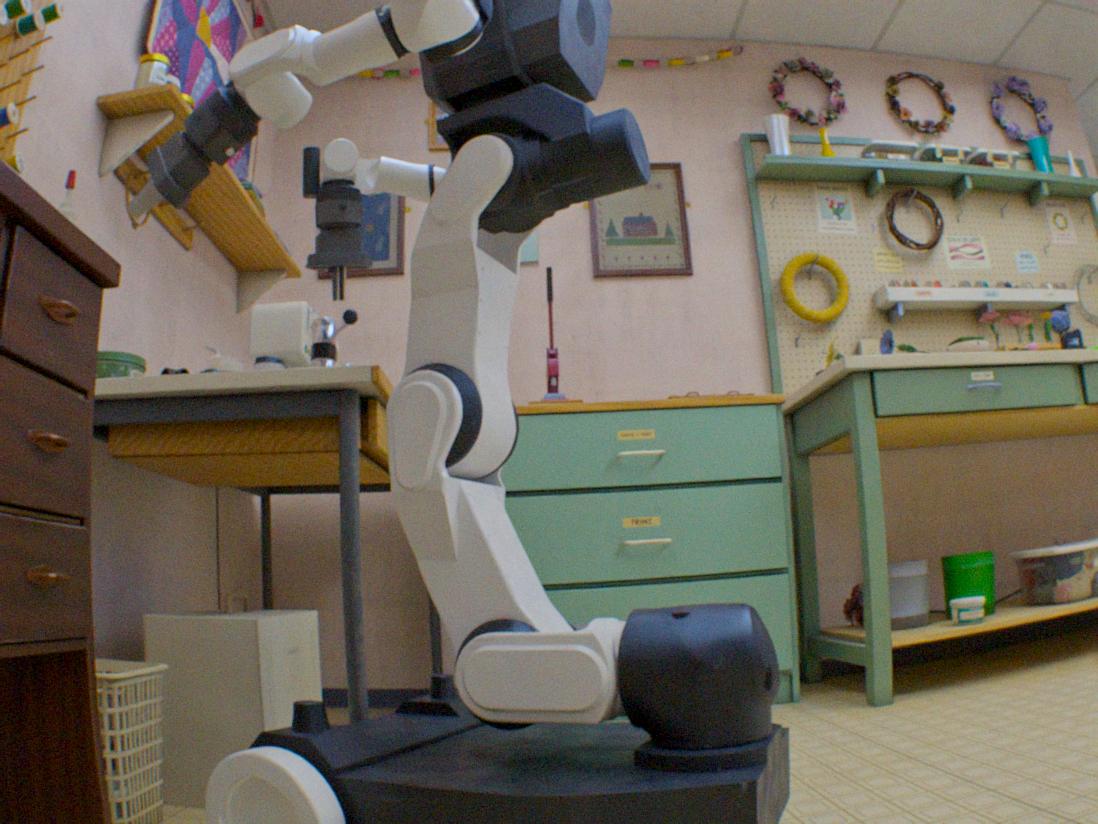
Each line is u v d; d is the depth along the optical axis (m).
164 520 1.870
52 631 0.704
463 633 1.073
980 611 2.048
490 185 1.138
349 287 2.807
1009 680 1.970
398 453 1.097
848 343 2.791
